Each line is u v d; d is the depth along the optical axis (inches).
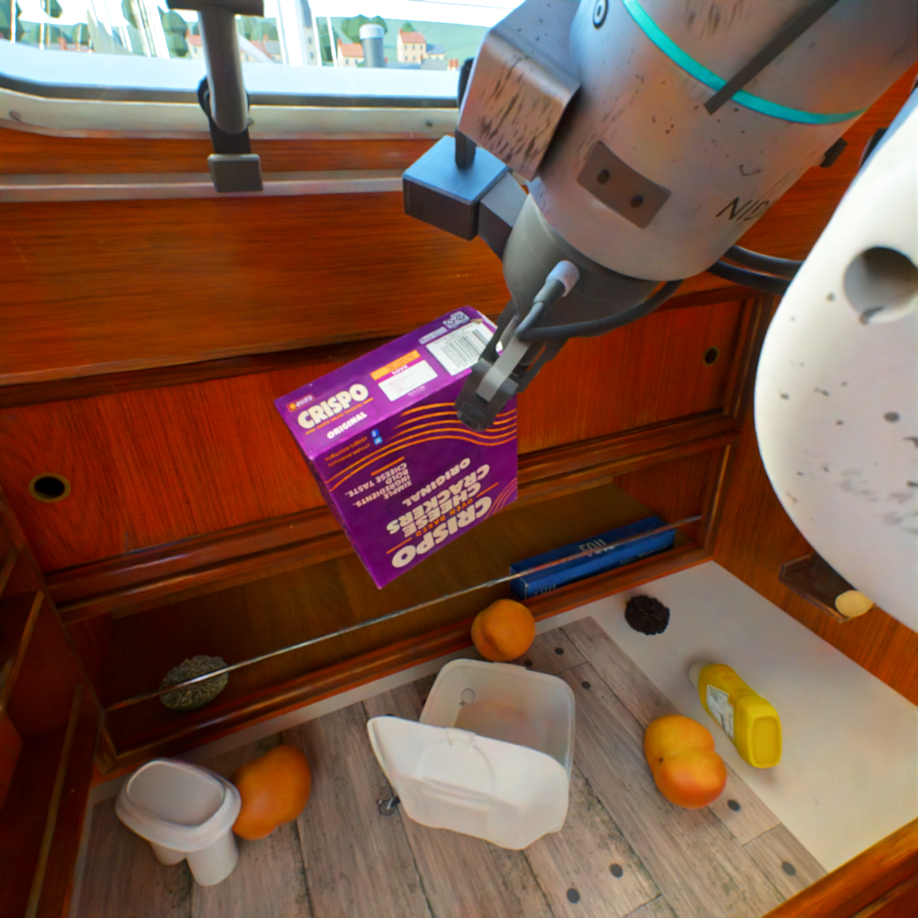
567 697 28.86
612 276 9.51
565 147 7.89
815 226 24.29
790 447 3.19
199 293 15.89
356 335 19.36
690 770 23.90
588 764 27.07
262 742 28.58
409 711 29.87
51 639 20.32
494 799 18.19
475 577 38.56
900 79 19.17
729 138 6.66
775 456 3.36
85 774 20.17
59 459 21.07
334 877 23.20
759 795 25.75
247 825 23.19
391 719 19.16
